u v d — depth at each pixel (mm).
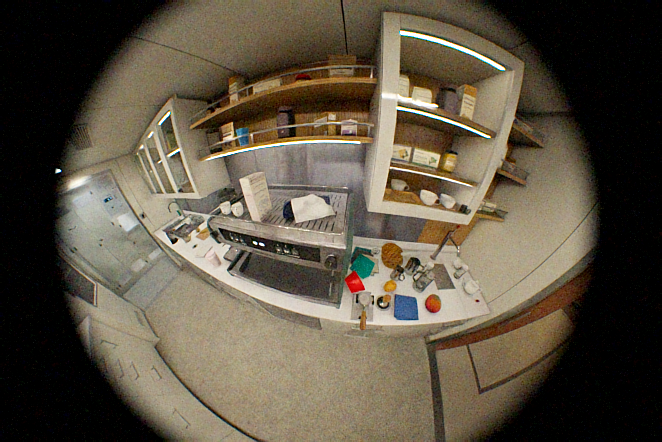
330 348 946
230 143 593
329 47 280
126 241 863
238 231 460
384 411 399
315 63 386
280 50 274
